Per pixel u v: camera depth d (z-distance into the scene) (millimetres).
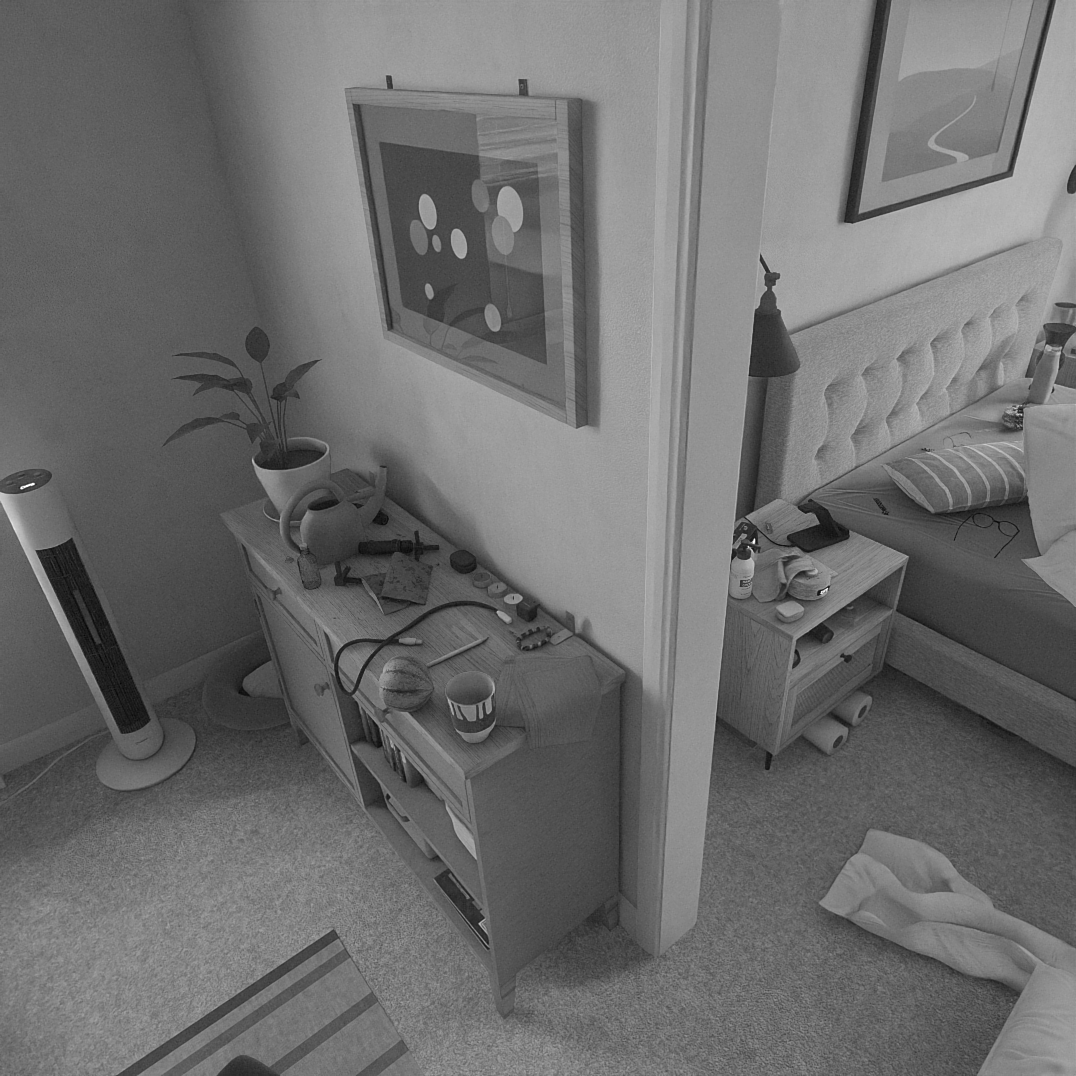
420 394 1718
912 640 2333
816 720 2236
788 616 1951
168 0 1898
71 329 2044
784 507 2417
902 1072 1609
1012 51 2557
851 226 2428
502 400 1471
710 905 1928
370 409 1954
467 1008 1753
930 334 2748
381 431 1952
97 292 2047
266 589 1984
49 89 1827
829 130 2189
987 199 2876
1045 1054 1343
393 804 1955
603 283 1146
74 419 2131
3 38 1744
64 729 2443
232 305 2267
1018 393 3184
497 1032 1709
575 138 1064
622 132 1015
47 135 1857
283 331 2220
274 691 2522
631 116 995
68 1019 1774
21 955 1904
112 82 1894
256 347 1861
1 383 1996
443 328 1513
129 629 2460
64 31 1802
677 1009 1731
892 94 2261
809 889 1951
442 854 1643
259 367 2387
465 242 1350
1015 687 2135
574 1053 1667
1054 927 1843
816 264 2395
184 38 1947
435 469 1797
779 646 1974
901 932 1791
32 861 2121
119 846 2148
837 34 2059
